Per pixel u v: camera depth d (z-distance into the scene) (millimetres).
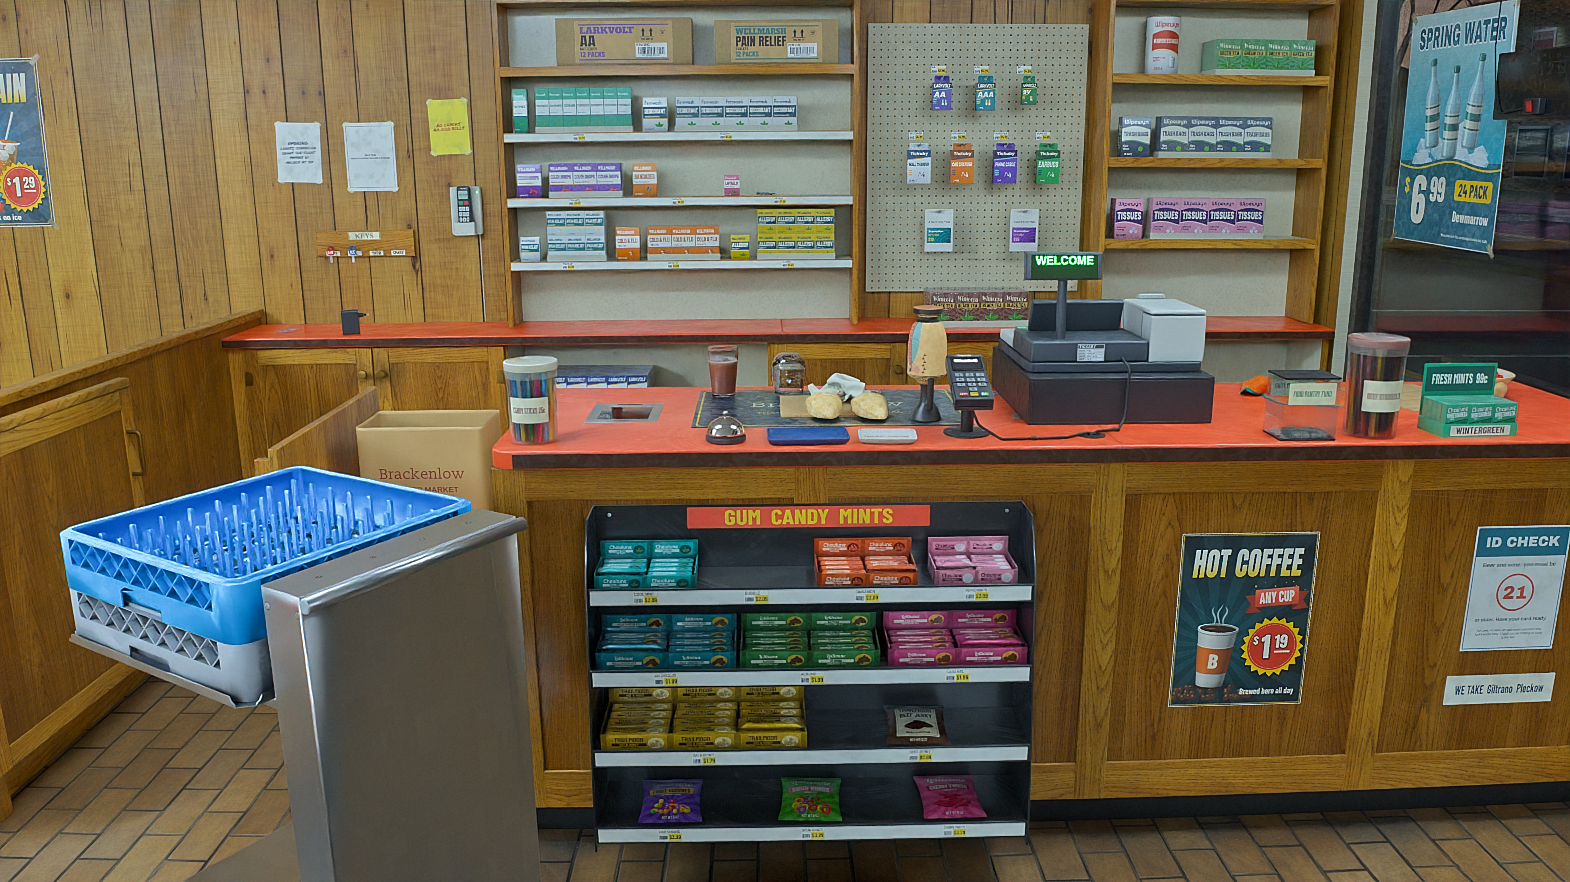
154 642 1811
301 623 1637
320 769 1692
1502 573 2504
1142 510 2452
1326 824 2662
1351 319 4062
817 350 4054
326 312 4307
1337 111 4039
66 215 4201
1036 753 2583
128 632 1857
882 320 4283
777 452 2381
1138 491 2436
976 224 4278
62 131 4129
